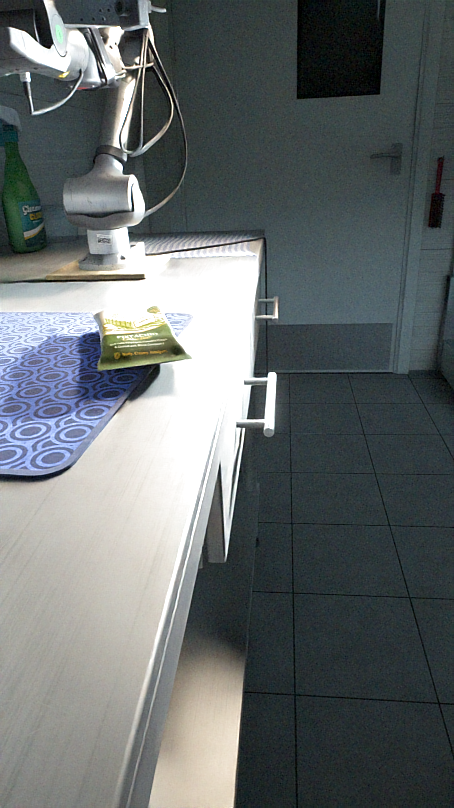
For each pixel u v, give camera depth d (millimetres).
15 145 1073
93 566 251
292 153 2436
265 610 1400
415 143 2373
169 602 231
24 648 211
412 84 2284
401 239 2541
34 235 1121
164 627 219
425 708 1139
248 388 841
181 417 390
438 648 1272
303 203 2518
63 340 560
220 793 817
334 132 2386
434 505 1775
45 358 511
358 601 1415
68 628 219
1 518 288
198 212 2580
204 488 329
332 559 1563
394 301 2662
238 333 569
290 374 2864
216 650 1052
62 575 247
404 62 2255
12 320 640
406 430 2248
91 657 205
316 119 2372
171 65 2342
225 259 959
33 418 393
